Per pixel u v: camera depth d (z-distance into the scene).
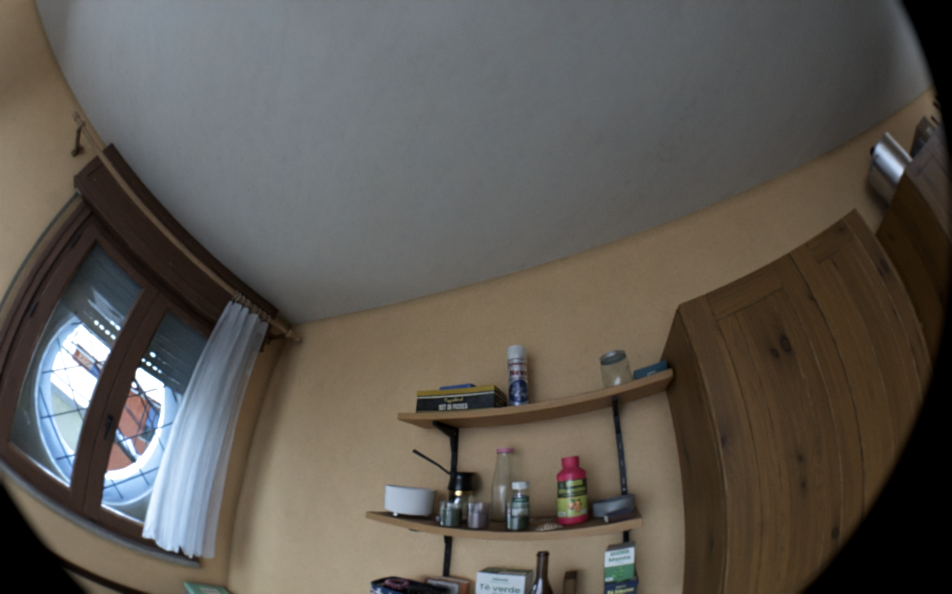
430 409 0.753
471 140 0.794
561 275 1.037
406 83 0.693
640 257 0.904
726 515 0.145
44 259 0.405
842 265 0.206
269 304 1.508
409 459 0.798
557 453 0.626
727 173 0.745
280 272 1.294
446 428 0.760
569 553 0.392
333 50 0.631
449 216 0.986
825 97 0.390
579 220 0.958
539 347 0.891
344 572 0.505
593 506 0.395
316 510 0.734
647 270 0.858
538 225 0.987
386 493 0.550
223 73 0.650
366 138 0.806
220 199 0.996
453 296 1.230
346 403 1.078
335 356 1.306
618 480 0.487
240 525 0.717
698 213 0.862
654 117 0.675
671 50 0.536
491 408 0.684
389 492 0.545
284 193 0.959
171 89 0.659
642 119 0.687
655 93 0.628
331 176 0.902
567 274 1.026
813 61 0.339
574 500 0.399
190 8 0.487
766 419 0.204
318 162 0.867
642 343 0.715
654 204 0.880
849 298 0.167
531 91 0.683
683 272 0.772
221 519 0.686
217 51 0.599
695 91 0.592
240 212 1.038
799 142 0.565
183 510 0.499
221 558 0.514
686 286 0.738
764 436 0.188
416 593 0.344
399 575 0.475
